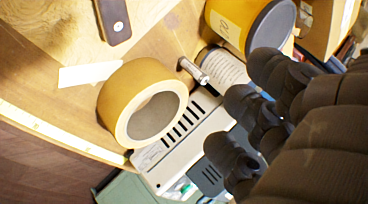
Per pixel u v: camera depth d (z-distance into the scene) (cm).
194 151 37.0
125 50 27.9
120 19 22.5
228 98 10.0
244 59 36.7
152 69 28.8
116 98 27.3
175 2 28.0
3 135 116.1
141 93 26.7
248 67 8.4
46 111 25.6
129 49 28.3
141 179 191.4
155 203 180.3
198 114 39.1
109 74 28.6
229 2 28.5
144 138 32.9
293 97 7.0
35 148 138.5
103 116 29.5
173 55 33.7
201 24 33.3
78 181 188.7
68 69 24.4
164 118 34.6
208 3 30.7
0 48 17.8
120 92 27.3
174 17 29.5
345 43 189.5
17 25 17.8
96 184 208.5
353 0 37.5
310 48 48.1
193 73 33.2
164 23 29.1
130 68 28.6
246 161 9.8
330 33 38.4
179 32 31.7
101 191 200.7
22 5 17.0
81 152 33.7
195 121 38.8
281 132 8.3
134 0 24.4
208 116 38.4
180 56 34.8
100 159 37.6
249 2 27.0
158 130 34.1
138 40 28.3
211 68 35.2
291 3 27.0
